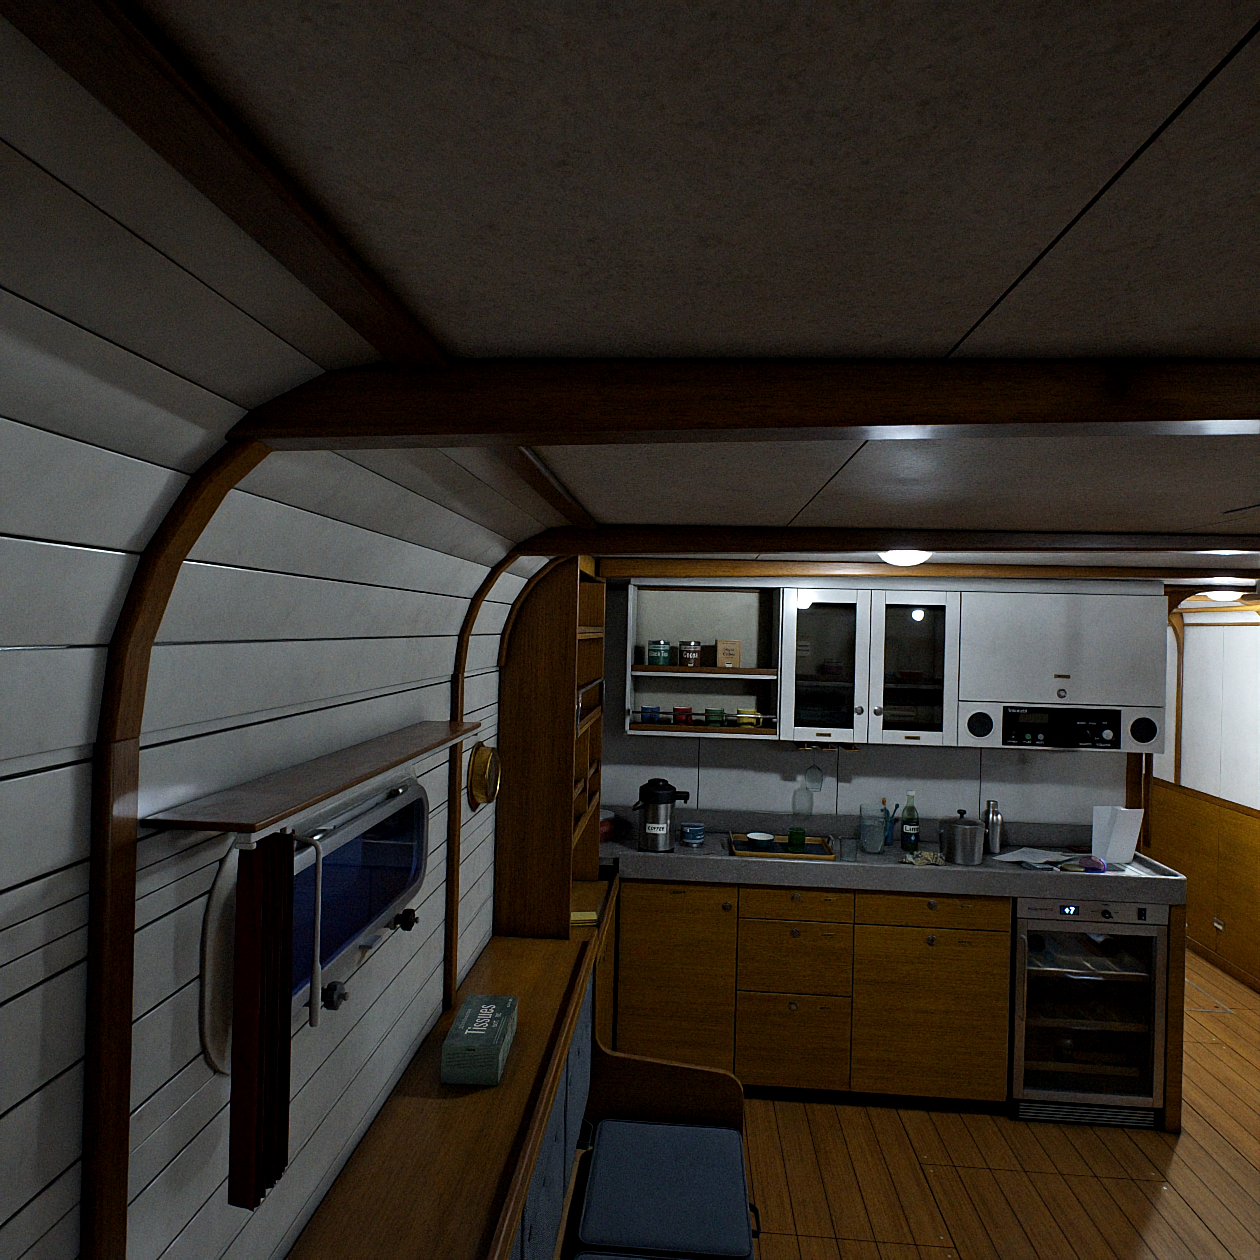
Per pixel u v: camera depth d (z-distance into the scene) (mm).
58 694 686
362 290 532
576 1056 1926
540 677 2305
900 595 3141
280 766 1082
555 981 2014
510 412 698
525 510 1552
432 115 368
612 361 692
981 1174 2661
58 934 704
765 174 409
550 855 2301
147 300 521
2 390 514
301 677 1118
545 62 332
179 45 327
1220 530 1669
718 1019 3034
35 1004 681
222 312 567
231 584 892
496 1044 1565
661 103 356
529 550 1830
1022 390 666
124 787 754
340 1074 1300
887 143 380
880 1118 2955
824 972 3005
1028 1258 2307
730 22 307
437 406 703
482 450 1056
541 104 358
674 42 318
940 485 1247
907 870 2965
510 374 698
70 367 537
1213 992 4088
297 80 346
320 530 1011
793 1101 3048
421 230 476
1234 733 4323
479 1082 1554
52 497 606
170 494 722
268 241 466
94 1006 737
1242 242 466
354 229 477
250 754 1007
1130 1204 2538
